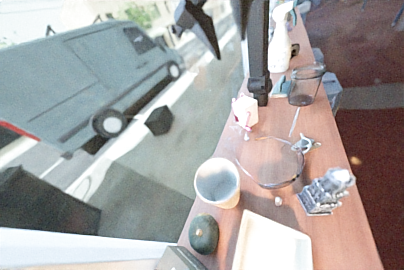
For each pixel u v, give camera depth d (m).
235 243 0.249
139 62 3.896
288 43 0.545
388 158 1.015
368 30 2.426
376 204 0.870
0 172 1.052
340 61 2.096
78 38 2.682
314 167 0.289
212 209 0.309
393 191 0.882
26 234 0.157
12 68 2.034
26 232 0.160
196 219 0.265
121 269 0.207
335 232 0.211
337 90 0.790
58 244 0.169
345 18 3.215
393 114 1.227
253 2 0.294
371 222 0.825
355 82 1.674
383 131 1.159
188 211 1.324
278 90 0.500
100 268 0.180
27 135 2.208
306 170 0.291
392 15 2.474
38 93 2.276
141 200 1.656
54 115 2.461
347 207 0.226
